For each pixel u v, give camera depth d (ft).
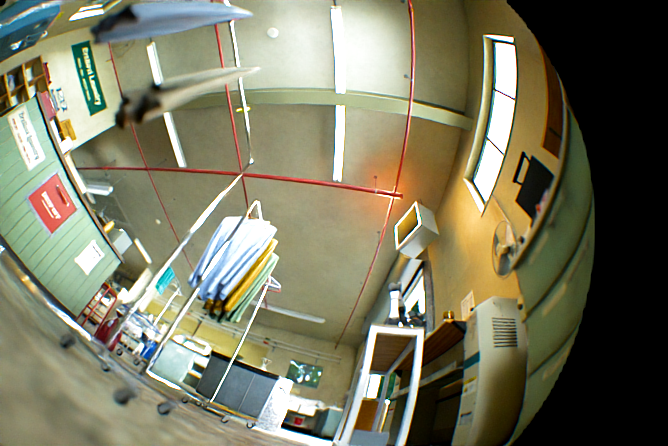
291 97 8.130
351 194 11.092
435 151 7.781
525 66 1.396
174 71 9.863
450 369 2.577
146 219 20.637
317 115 9.163
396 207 10.429
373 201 10.805
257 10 6.664
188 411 4.119
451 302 6.188
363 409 5.395
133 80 10.917
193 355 13.119
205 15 2.041
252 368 7.461
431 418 3.708
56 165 4.514
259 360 23.038
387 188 10.017
